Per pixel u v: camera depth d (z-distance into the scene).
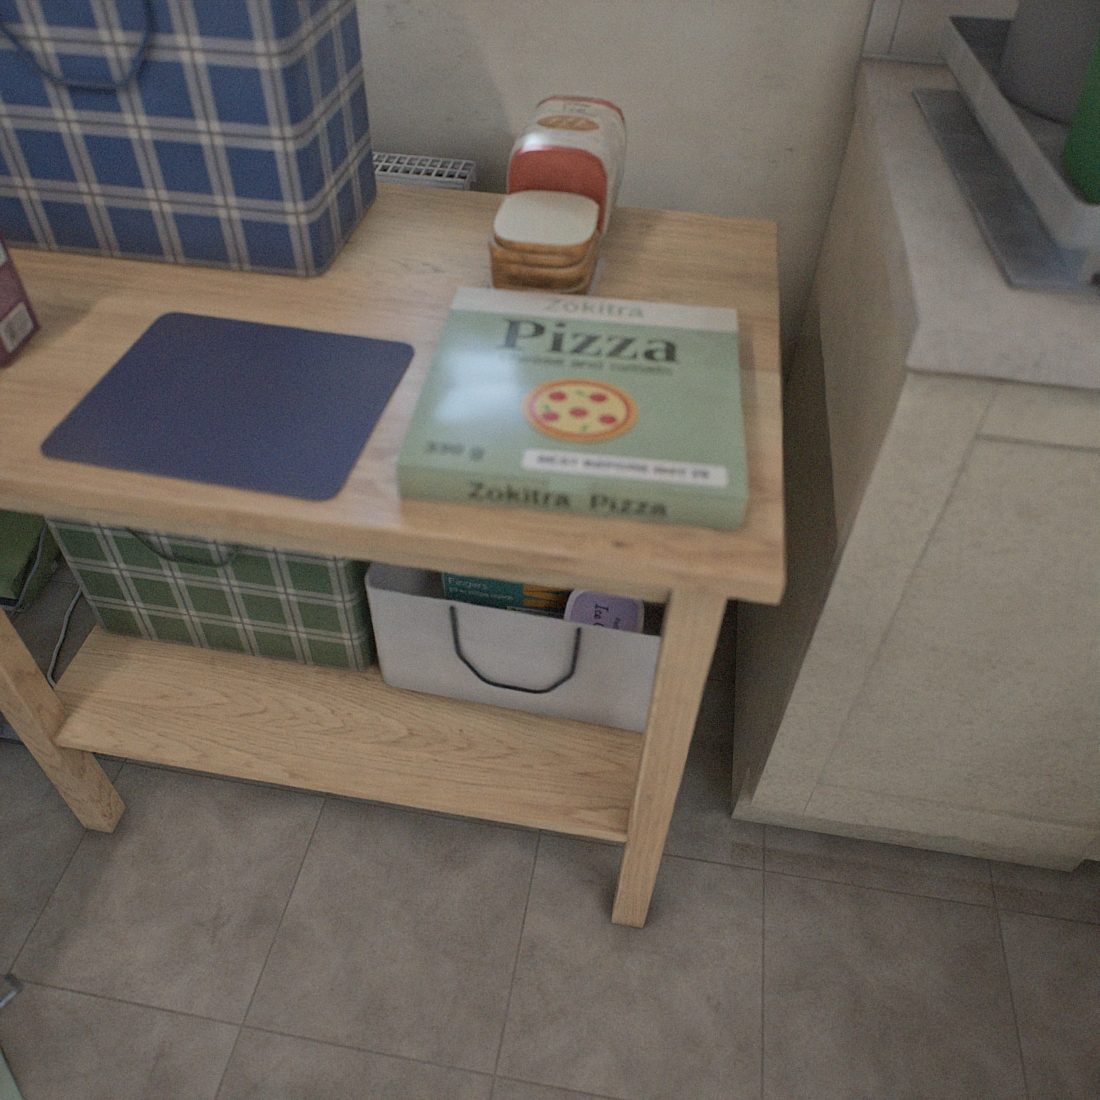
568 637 1.077
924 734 1.065
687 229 1.079
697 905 1.286
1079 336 0.661
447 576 1.284
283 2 0.798
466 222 1.079
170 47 0.826
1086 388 0.709
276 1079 1.121
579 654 1.096
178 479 0.753
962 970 1.230
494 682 1.165
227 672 1.242
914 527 0.837
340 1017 1.173
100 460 0.762
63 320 0.915
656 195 1.246
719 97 1.143
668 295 0.974
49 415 0.809
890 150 0.886
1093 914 1.287
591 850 1.340
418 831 1.355
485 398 0.780
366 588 1.104
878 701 1.036
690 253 1.039
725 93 1.139
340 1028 1.163
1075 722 1.005
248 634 1.222
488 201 1.118
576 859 1.330
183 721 1.186
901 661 0.981
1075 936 1.265
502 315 0.872
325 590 1.127
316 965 1.217
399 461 0.721
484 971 1.217
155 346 0.880
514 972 1.217
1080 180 0.724
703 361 0.826
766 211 1.236
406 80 1.192
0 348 0.844
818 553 0.988
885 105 0.969
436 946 1.239
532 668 1.135
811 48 1.087
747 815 1.366
